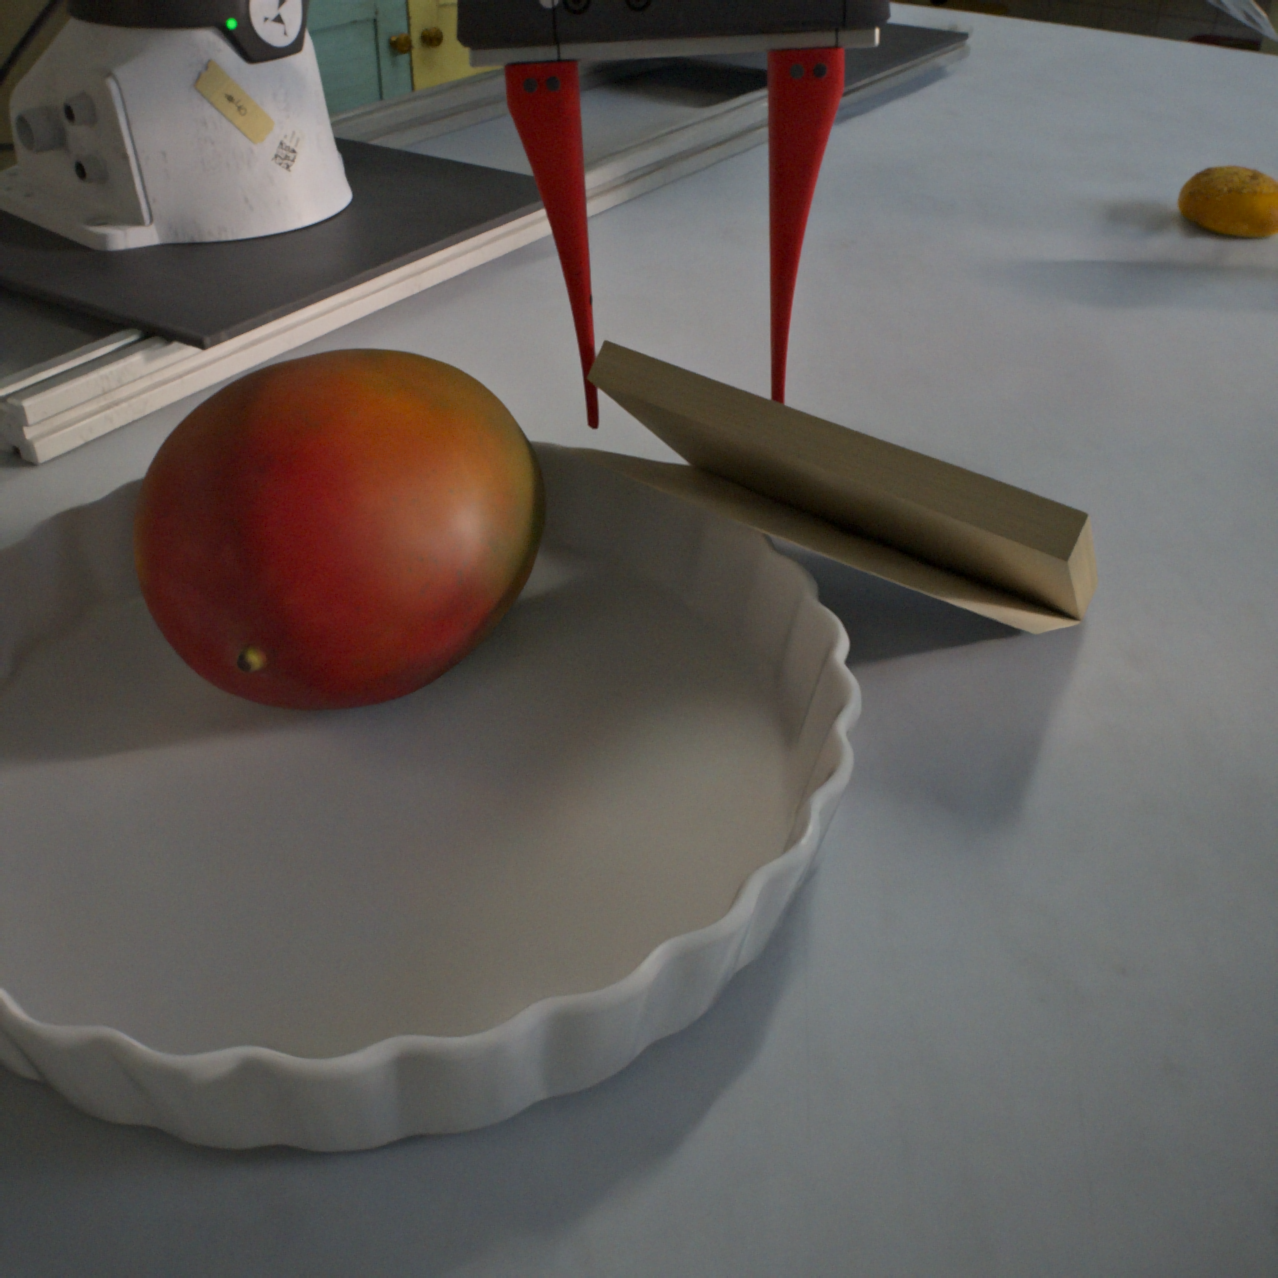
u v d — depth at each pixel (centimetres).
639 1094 29.0
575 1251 25.9
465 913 32.4
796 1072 29.6
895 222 82.6
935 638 44.1
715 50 38.3
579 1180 27.2
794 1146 28.0
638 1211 26.6
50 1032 24.8
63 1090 26.7
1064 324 68.5
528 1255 25.8
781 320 41.6
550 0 36.3
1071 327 68.2
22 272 62.5
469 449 36.6
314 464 33.7
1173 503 52.3
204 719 38.6
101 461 53.8
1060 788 37.8
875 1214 26.6
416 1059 24.9
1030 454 55.7
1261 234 81.3
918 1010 31.1
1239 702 41.4
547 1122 28.4
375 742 37.9
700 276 73.4
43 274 62.2
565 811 35.6
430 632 35.5
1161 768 38.6
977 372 62.9
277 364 37.5
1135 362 64.4
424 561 34.7
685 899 33.0
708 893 33.1
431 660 36.4
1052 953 32.6
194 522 33.3
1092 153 98.9
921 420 58.2
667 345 64.9
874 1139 28.1
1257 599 46.5
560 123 38.6
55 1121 28.0
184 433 35.2
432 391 37.4
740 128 94.6
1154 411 59.7
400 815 35.3
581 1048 26.8
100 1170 27.1
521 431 40.9
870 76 105.5
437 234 67.6
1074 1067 29.7
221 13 61.3
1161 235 82.1
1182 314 70.3
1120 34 145.0
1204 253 79.3
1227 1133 28.2
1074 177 92.9
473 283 71.8
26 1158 27.2
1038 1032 30.5
